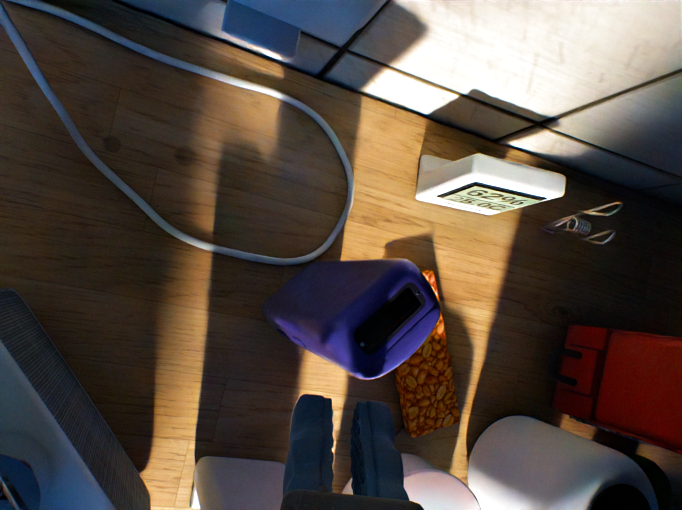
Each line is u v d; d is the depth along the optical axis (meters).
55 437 0.240
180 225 0.351
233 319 0.362
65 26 0.328
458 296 0.426
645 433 0.373
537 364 0.453
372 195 0.400
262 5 0.218
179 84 0.351
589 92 0.338
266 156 0.371
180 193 0.351
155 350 0.345
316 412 0.198
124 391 0.338
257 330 0.368
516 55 0.310
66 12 0.324
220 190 0.360
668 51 0.281
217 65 0.360
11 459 0.210
